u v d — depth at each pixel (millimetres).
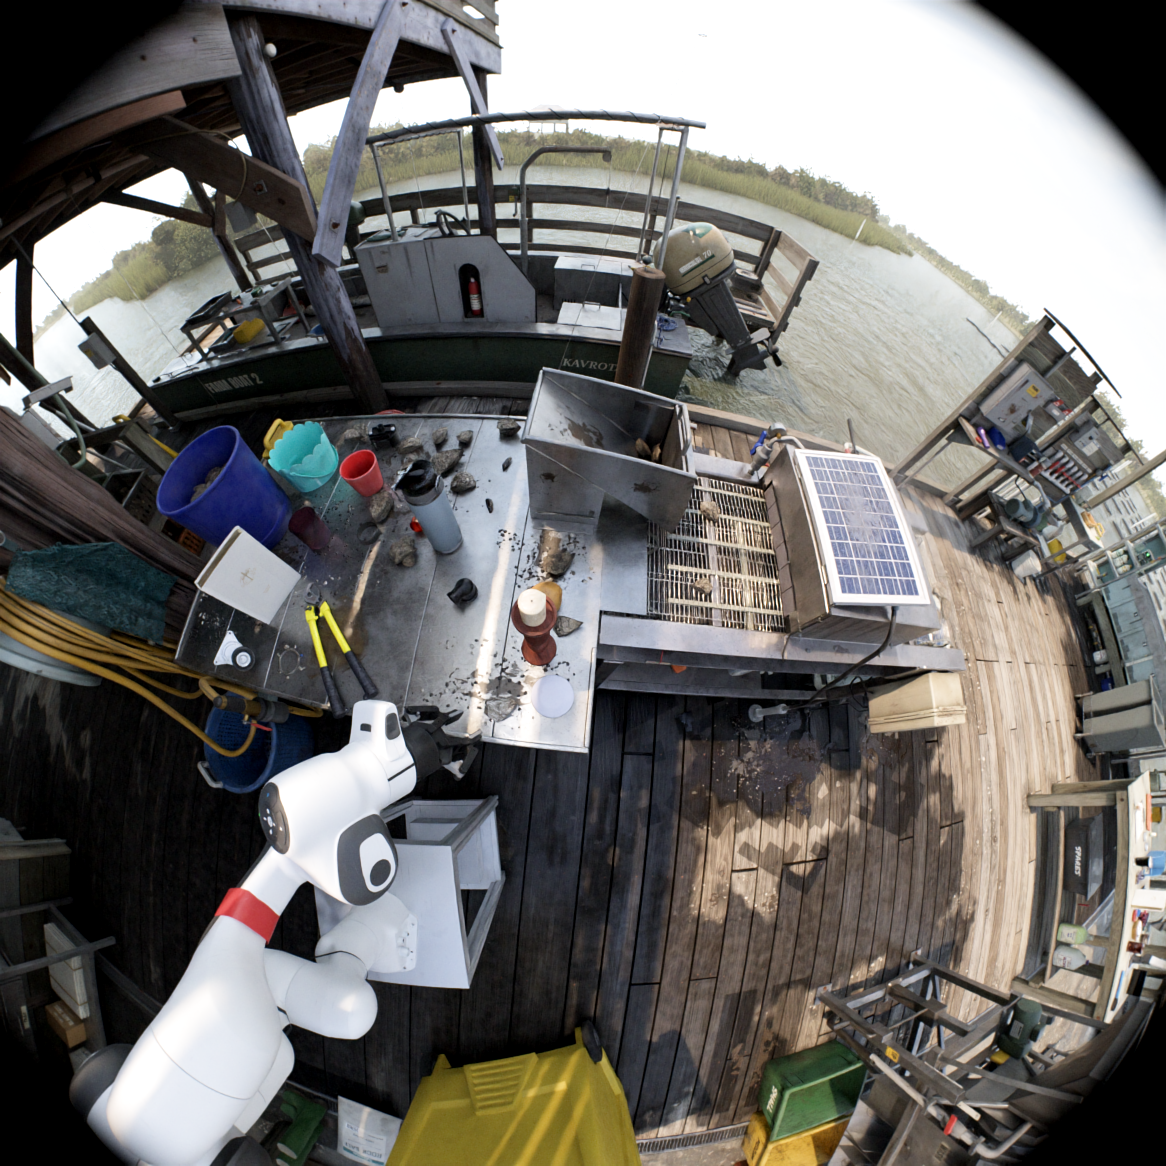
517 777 1468
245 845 1184
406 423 997
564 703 704
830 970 1089
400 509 875
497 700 677
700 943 1195
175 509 595
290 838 229
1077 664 1867
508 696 722
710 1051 939
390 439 923
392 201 2811
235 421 2241
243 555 595
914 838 1355
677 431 745
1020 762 1501
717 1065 898
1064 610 2123
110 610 466
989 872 1207
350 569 804
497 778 1460
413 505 645
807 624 717
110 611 468
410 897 636
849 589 641
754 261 3339
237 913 205
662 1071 897
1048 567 2338
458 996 1041
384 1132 563
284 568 723
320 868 250
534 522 874
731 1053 926
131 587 543
